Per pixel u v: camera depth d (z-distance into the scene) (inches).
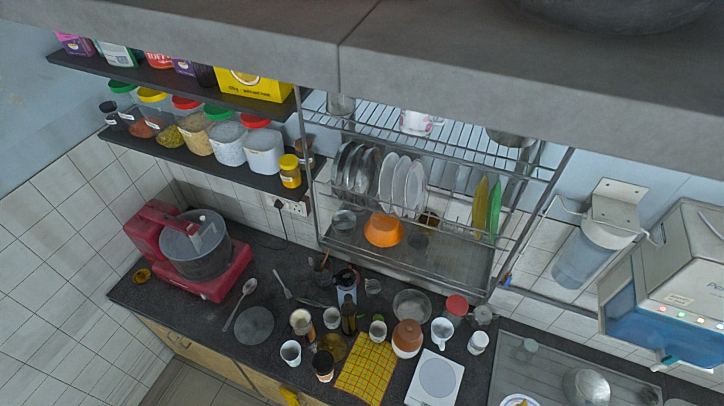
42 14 20.64
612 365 57.50
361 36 15.33
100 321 67.18
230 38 16.66
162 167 70.67
